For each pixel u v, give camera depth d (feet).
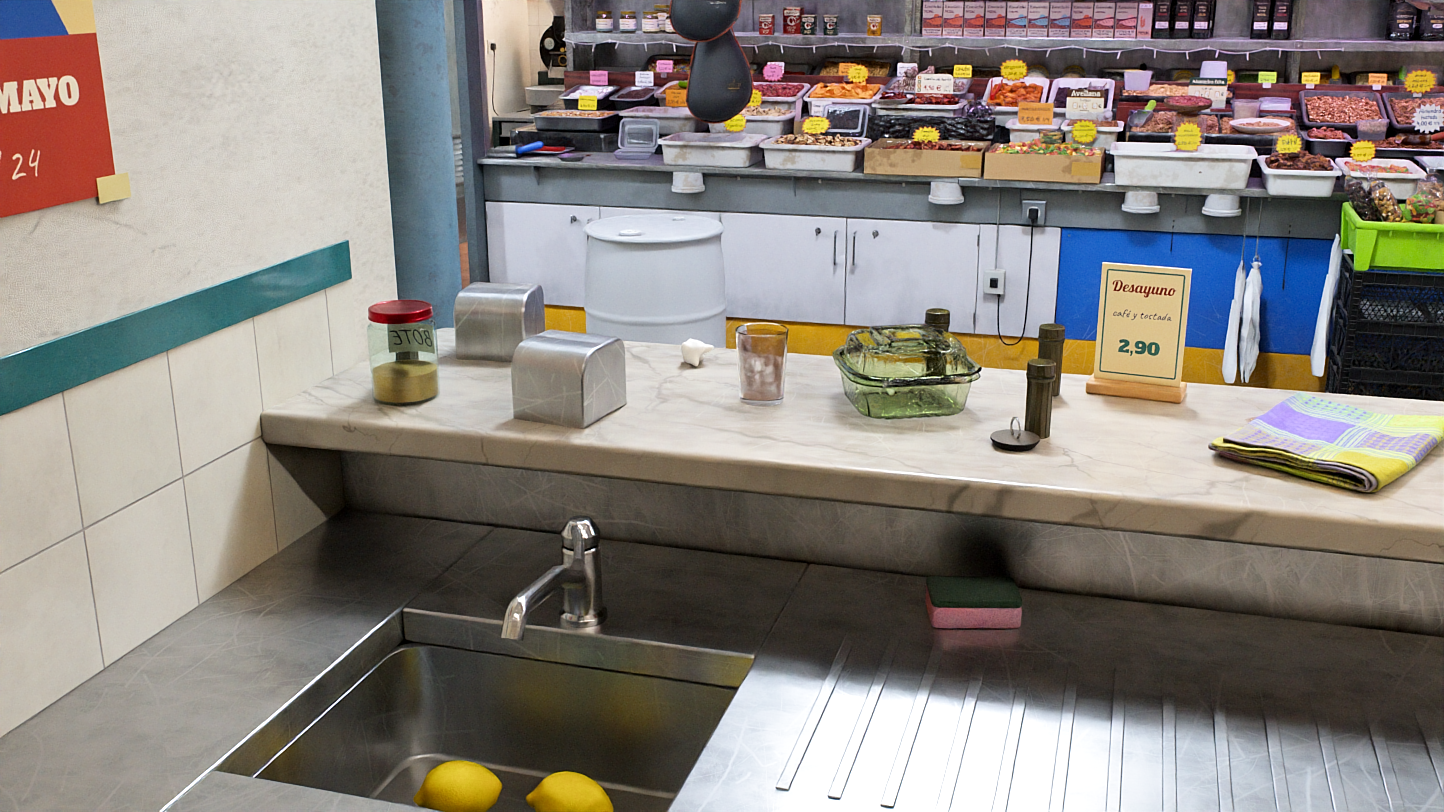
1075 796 3.860
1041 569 5.120
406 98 6.105
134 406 4.616
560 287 19.433
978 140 18.118
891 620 4.896
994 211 17.438
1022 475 4.589
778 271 18.459
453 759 5.120
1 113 3.985
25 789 3.915
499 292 5.940
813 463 4.711
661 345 6.170
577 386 5.024
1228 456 4.717
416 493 5.807
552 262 19.358
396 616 4.978
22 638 4.223
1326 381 15.676
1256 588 4.913
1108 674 4.520
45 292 4.216
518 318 5.867
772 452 4.814
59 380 4.274
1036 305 17.622
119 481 4.576
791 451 4.824
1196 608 4.995
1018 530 5.102
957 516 5.154
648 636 4.787
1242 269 16.438
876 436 4.973
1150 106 17.907
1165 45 19.111
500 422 5.142
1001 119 18.690
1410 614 4.786
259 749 4.229
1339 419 5.001
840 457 4.763
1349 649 4.678
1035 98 18.614
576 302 19.429
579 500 5.594
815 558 5.369
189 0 4.735
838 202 17.971
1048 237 17.337
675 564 5.360
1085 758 4.044
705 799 3.853
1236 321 16.366
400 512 5.858
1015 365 17.973
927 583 4.951
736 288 18.696
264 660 4.634
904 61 20.238
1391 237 14.226
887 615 4.934
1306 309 16.765
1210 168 16.214
